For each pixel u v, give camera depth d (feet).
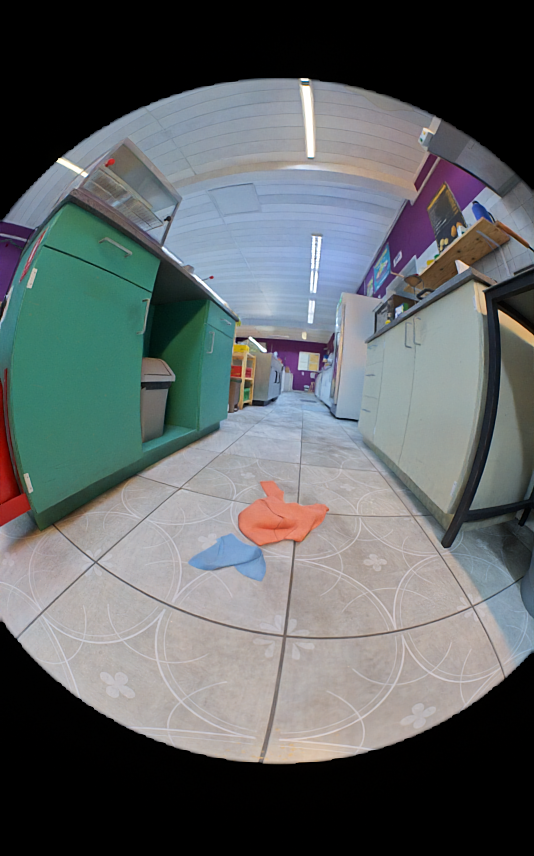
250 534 1.722
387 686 0.326
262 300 19.964
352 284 13.858
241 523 1.845
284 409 11.365
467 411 1.550
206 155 2.746
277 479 3.065
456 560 1.241
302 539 1.745
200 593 1.055
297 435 5.885
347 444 5.385
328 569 1.414
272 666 0.580
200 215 6.701
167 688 0.277
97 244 0.945
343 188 4.589
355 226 7.069
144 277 1.797
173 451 3.549
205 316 3.699
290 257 11.274
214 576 1.240
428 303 2.170
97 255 1.019
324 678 0.484
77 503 1.432
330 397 11.505
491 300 1.004
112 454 1.852
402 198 4.086
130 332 1.878
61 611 0.362
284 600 1.101
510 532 1.286
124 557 1.140
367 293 11.450
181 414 4.065
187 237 8.541
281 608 1.029
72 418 1.279
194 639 0.681
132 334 1.919
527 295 0.643
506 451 1.417
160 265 2.094
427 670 0.325
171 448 3.475
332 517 2.184
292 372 40.204
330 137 1.899
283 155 3.102
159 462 3.061
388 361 3.869
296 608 1.033
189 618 0.826
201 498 2.293
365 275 11.471
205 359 3.963
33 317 0.639
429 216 3.164
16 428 0.658
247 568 1.337
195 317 3.691
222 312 4.320
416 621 0.762
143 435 2.822
